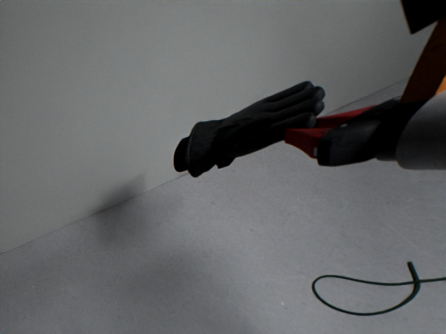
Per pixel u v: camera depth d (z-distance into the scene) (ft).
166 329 2.765
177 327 2.770
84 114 3.011
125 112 3.175
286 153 4.007
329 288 2.889
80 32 2.656
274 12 3.314
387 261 3.019
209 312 2.831
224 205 3.566
